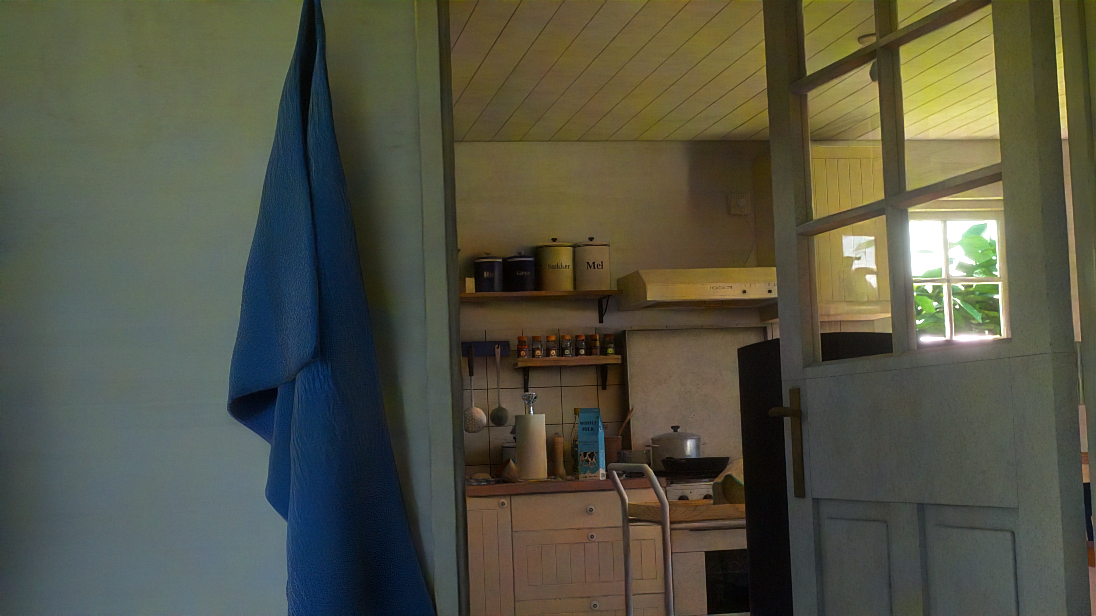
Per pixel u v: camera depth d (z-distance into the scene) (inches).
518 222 263.37
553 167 265.21
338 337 75.51
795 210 122.36
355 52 81.31
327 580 72.99
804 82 120.55
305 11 78.43
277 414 75.97
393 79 81.56
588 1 181.45
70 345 77.57
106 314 78.00
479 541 232.36
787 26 123.39
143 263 78.52
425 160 81.05
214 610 77.84
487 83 220.79
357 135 80.99
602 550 235.62
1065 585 90.55
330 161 76.93
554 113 242.83
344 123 80.91
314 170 76.75
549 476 260.64
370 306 80.42
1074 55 90.82
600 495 236.22
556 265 257.23
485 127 251.50
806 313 121.70
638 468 179.96
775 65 125.18
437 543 79.63
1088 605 90.86
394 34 81.75
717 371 264.92
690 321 267.48
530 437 240.42
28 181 77.82
